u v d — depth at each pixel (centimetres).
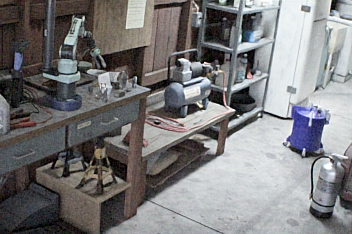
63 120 241.4
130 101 285.0
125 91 290.4
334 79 713.9
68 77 245.3
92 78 301.0
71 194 303.8
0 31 274.6
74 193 301.9
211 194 369.5
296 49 508.6
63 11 306.3
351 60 724.2
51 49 247.4
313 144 449.8
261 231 328.4
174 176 390.2
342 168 341.6
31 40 296.9
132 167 311.3
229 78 442.3
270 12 514.4
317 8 494.9
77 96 259.4
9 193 318.3
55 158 319.2
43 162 338.6
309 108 459.9
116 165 376.9
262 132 498.0
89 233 303.8
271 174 411.1
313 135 446.0
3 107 211.4
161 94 421.8
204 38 435.2
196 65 399.0
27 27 279.6
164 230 318.5
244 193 376.0
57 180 308.3
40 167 320.6
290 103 535.2
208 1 444.3
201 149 421.4
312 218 349.9
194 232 319.9
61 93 251.5
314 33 508.7
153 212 337.6
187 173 397.4
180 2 424.9
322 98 633.7
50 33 243.7
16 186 321.4
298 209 360.5
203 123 384.8
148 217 331.0
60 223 311.7
